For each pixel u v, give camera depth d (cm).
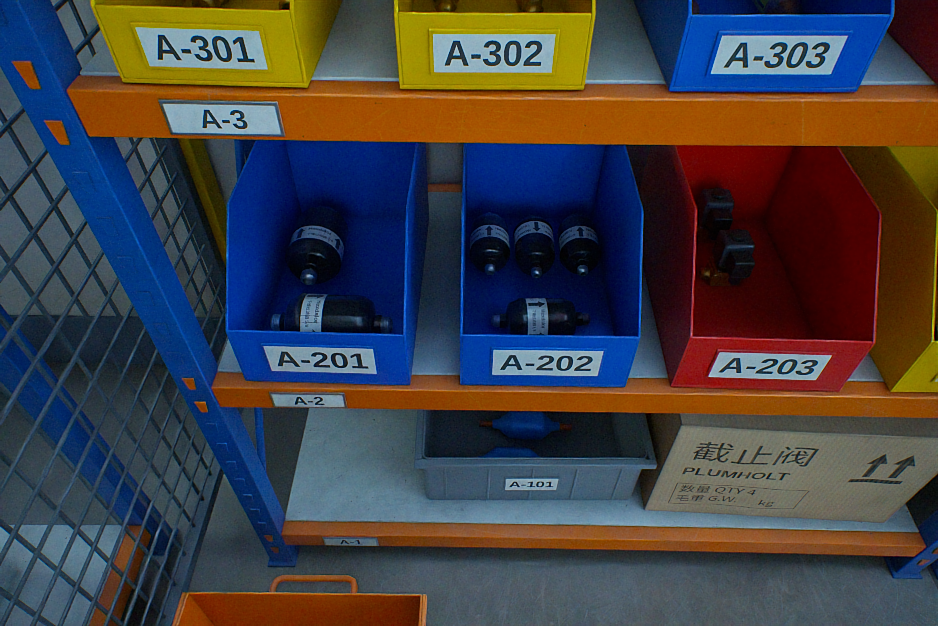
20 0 47.1
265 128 54.0
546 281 94.1
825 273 84.8
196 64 50.9
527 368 78.7
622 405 83.2
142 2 54.8
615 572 120.7
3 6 47.2
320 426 127.9
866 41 49.3
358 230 101.7
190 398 82.7
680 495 111.4
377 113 53.1
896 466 101.3
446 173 113.8
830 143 54.7
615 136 54.4
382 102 52.4
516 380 80.9
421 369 83.4
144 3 55.1
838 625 114.9
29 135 109.6
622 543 113.9
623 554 123.0
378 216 104.1
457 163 112.3
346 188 100.4
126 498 107.6
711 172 97.4
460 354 77.2
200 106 52.6
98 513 128.1
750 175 97.6
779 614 116.0
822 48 49.4
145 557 122.2
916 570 119.5
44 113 53.4
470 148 94.8
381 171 97.9
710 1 63.5
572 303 83.9
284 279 94.0
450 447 124.4
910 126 53.5
